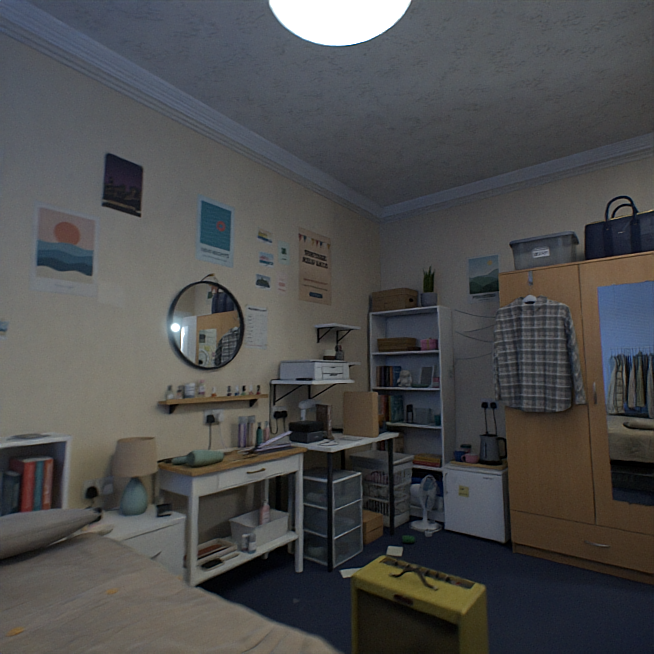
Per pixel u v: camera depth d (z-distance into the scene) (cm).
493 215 372.8
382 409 397.1
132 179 236.3
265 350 306.0
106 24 203.3
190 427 254.2
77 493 204.0
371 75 239.1
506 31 208.7
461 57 225.7
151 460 205.9
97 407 213.8
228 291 279.6
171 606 111.3
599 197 324.4
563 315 276.0
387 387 391.9
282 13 120.3
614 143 310.7
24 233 194.3
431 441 388.7
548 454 280.5
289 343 326.0
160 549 190.9
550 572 261.8
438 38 212.8
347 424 320.4
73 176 212.4
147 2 191.4
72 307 207.9
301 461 271.6
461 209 391.2
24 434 183.3
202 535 255.5
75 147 214.1
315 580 253.2
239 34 209.7
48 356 198.4
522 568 267.4
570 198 336.6
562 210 339.4
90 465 209.4
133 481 206.1
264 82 244.4
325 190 372.6
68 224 209.0
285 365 308.5
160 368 241.8
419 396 399.4
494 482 308.0
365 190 389.6
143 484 229.5
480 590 158.2
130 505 201.2
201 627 101.4
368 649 165.7
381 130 293.3
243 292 293.6
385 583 163.2
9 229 189.9
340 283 383.2
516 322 294.9
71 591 118.2
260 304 305.2
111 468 217.1
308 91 252.4
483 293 372.7
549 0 191.4
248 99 259.5
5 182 189.9
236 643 94.8
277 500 294.3
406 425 377.2
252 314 298.4
